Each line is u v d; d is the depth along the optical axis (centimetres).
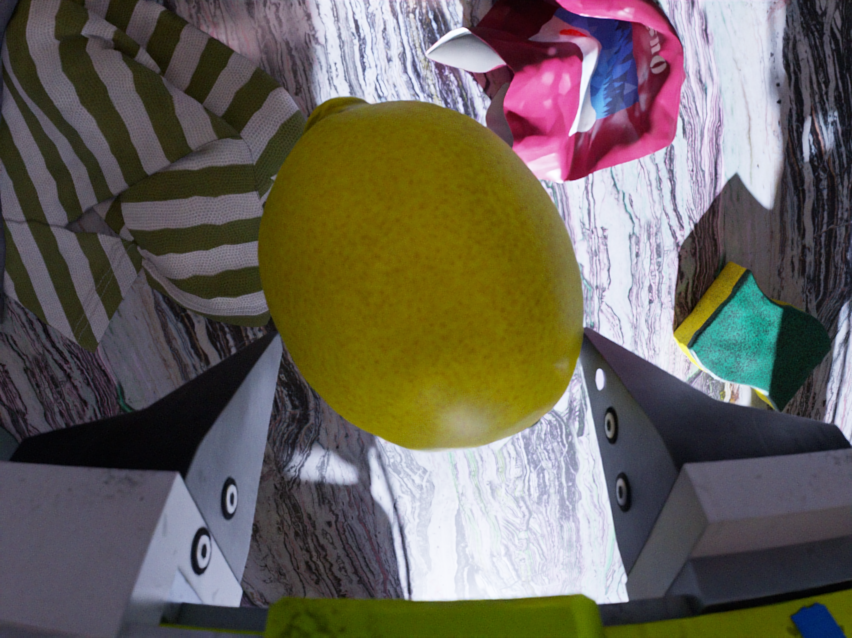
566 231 11.9
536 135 24.7
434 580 41.8
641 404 9.7
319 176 10.3
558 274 11.0
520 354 10.5
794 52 27.8
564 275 11.2
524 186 11.0
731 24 27.0
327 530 38.8
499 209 10.3
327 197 10.1
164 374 32.8
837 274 34.0
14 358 31.5
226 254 28.3
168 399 10.1
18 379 32.1
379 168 10.0
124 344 31.8
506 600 5.1
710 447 8.3
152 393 33.3
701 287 33.5
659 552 8.5
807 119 29.5
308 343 11.2
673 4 26.5
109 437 8.7
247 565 39.7
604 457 11.6
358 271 9.9
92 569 6.4
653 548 8.8
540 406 11.7
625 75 25.3
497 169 10.6
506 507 39.2
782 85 28.6
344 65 26.8
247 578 40.3
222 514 9.4
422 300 9.9
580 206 30.8
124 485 7.6
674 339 34.8
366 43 26.5
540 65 22.4
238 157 25.6
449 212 9.8
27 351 31.4
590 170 27.7
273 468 36.2
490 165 10.6
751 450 8.2
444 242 9.8
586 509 40.1
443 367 10.2
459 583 42.1
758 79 28.4
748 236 32.3
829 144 30.2
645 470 9.3
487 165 10.5
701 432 8.7
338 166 10.3
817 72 28.3
